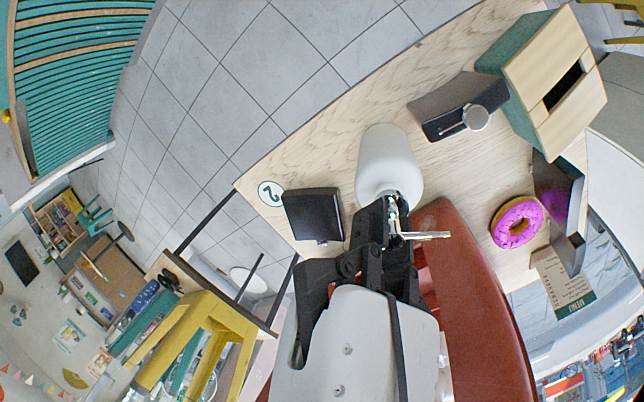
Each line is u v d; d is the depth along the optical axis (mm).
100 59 818
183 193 1618
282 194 368
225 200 1079
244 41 928
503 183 261
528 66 121
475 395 74
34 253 1885
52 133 835
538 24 106
